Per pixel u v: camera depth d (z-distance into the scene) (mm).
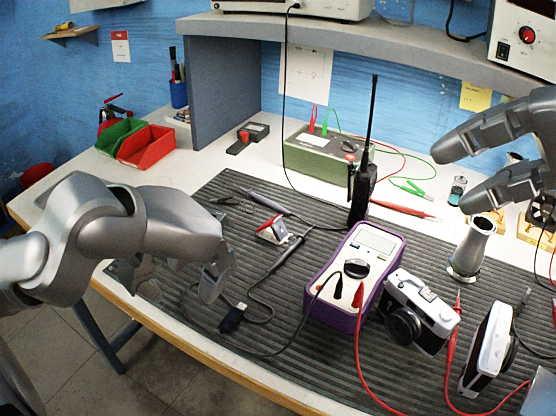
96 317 1399
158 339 1347
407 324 421
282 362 437
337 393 400
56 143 1882
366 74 844
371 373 421
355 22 617
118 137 905
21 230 1796
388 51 506
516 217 679
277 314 497
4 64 1564
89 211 217
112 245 237
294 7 558
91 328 1001
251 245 605
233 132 937
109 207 230
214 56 781
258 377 421
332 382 413
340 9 551
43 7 1302
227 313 482
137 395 1139
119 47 1195
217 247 325
